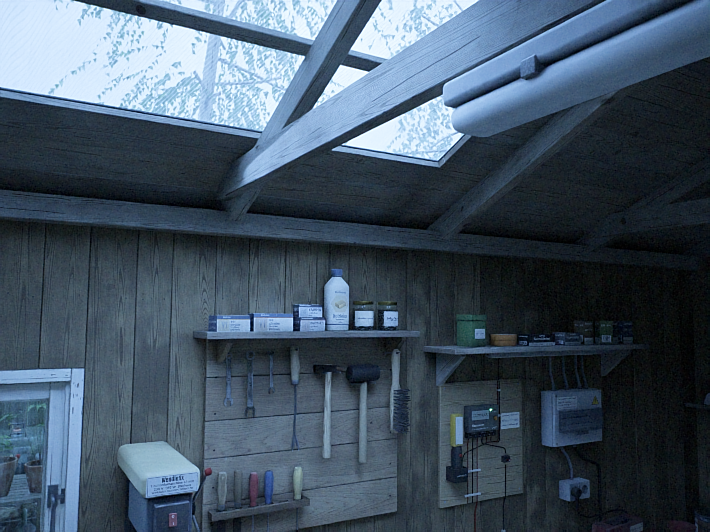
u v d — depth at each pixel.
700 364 3.115
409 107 1.012
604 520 2.568
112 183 1.729
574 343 2.497
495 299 2.486
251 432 1.913
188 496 1.467
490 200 2.073
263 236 1.926
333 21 1.300
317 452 2.022
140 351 1.784
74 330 1.700
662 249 3.072
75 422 1.682
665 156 2.191
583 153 2.065
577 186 2.276
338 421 2.068
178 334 1.842
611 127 1.949
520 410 2.497
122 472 1.738
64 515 1.656
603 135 1.984
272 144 1.478
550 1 0.724
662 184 2.395
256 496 1.871
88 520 1.686
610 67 0.633
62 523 1.667
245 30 1.322
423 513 2.243
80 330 1.707
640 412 2.898
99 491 1.705
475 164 2.000
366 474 2.109
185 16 1.260
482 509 2.383
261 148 1.543
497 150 1.947
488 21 0.818
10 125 1.449
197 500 1.838
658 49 0.588
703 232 2.961
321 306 1.968
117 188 1.755
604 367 2.761
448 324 2.357
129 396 1.761
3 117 1.422
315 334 1.904
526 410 2.533
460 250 2.321
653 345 2.979
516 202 2.302
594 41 0.653
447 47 0.893
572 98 0.712
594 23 0.640
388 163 1.899
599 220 2.599
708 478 3.053
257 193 1.766
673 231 2.875
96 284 1.736
